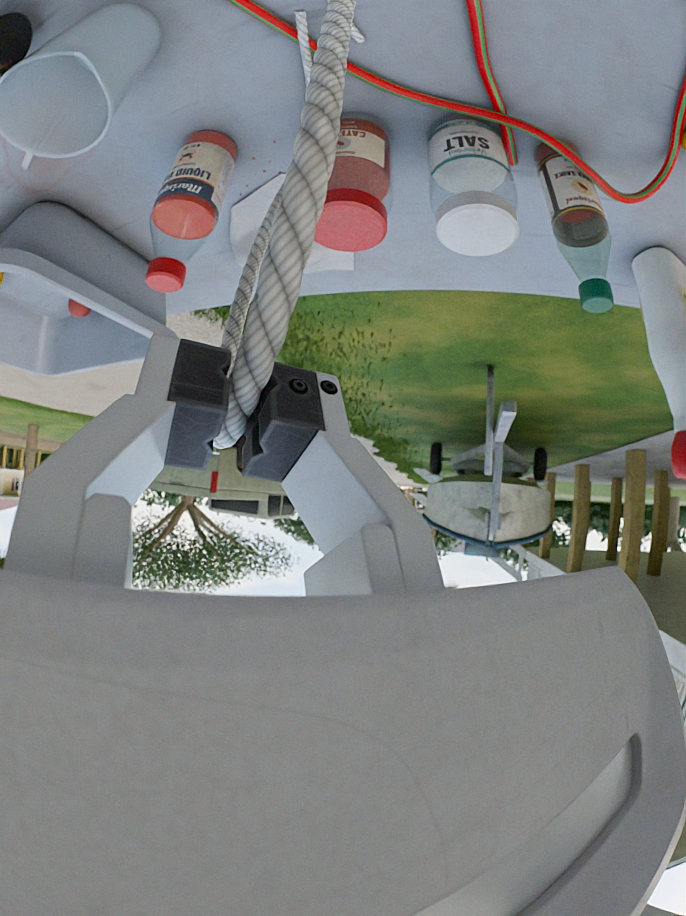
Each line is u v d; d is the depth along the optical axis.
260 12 0.114
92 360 0.600
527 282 0.446
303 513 0.071
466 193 0.202
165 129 0.230
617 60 0.092
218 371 0.058
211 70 0.171
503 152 0.203
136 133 0.228
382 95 0.200
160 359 0.053
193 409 0.053
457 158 0.201
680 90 0.082
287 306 0.051
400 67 0.168
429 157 0.228
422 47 0.145
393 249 0.430
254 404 0.064
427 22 0.120
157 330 0.461
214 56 0.156
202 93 0.194
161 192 0.235
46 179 0.255
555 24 0.087
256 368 0.057
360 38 0.141
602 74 0.113
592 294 0.200
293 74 0.182
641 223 0.257
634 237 0.284
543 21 0.089
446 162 0.208
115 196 0.316
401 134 0.242
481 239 0.233
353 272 0.497
